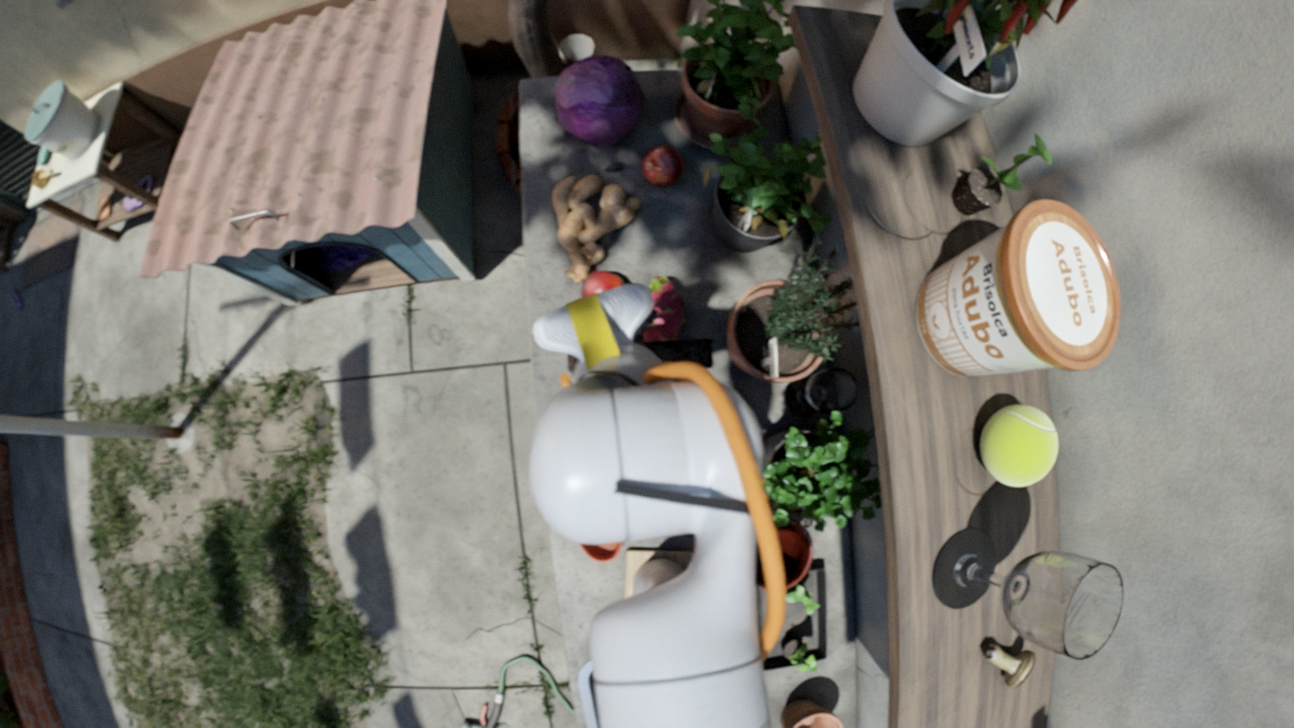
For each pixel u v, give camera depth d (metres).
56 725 1.174
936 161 0.414
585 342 0.349
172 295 1.606
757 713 0.167
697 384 0.224
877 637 0.753
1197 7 0.165
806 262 0.580
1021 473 0.328
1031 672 0.361
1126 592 0.293
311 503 1.567
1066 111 0.322
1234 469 0.203
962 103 0.321
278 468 1.570
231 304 1.627
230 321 1.619
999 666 0.348
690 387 0.227
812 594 0.825
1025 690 0.359
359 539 1.568
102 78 1.085
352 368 1.640
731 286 0.884
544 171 0.886
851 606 0.829
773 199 0.672
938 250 0.402
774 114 0.936
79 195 1.608
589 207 0.853
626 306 0.373
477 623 1.566
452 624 1.558
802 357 0.764
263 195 0.971
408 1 1.181
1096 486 0.339
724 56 0.687
